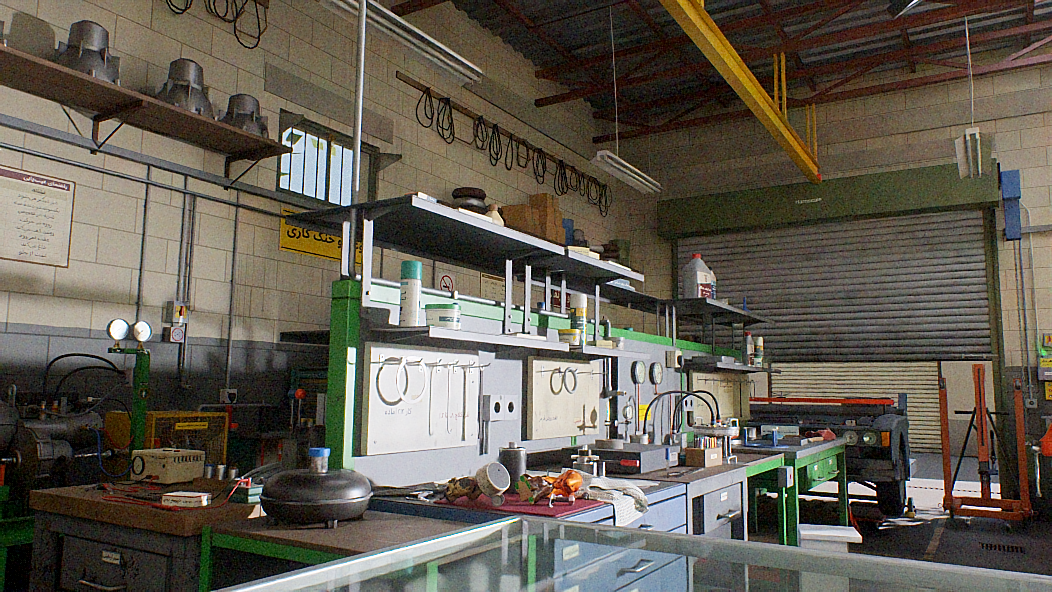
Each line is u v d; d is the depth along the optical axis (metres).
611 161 6.482
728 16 7.033
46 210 3.805
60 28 3.918
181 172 4.417
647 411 3.426
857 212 7.852
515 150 7.726
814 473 4.052
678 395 4.095
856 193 7.878
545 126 8.252
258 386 4.857
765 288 8.579
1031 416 7.192
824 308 8.217
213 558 1.768
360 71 2.149
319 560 1.442
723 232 8.806
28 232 3.728
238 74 4.855
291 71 5.235
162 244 4.341
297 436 2.358
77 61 3.620
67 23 3.950
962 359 7.482
